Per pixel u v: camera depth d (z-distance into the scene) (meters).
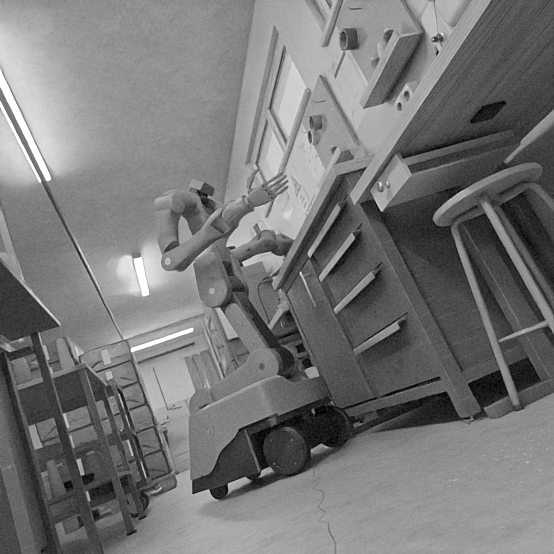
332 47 2.585
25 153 3.664
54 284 6.142
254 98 3.843
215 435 2.086
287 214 3.987
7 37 2.839
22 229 4.733
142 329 9.516
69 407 3.486
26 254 5.199
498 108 1.299
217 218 2.117
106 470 2.761
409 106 1.182
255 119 4.004
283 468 1.941
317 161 3.175
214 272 2.332
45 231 4.923
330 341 2.281
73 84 3.338
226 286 2.303
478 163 1.437
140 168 4.541
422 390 1.630
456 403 1.459
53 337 7.975
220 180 5.310
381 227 1.593
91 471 2.719
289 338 3.486
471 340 1.559
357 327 1.951
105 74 3.364
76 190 4.479
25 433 1.832
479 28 0.950
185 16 3.173
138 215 5.337
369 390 2.053
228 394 2.253
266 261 4.973
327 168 2.798
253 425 1.998
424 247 1.648
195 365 11.345
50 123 3.591
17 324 1.876
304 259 2.250
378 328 1.783
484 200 1.285
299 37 2.875
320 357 2.487
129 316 8.465
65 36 2.976
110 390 3.480
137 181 4.721
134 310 8.268
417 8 1.933
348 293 1.926
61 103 3.454
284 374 2.221
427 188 1.471
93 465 2.732
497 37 1.002
